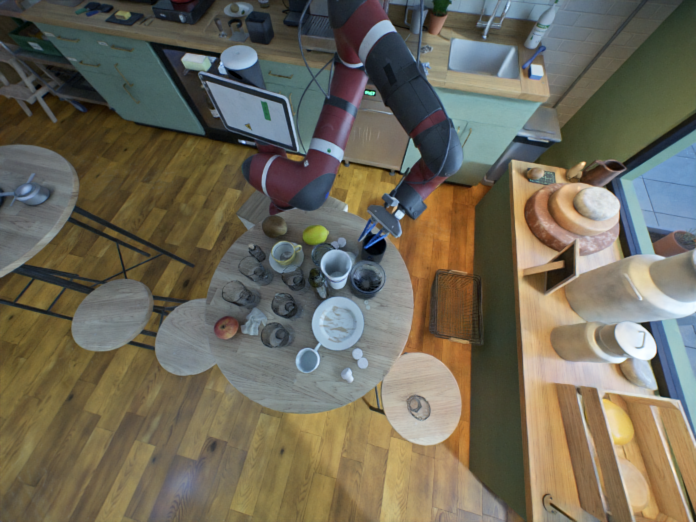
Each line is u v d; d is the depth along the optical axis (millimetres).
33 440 1458
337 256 732
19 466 1409
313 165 684
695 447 857
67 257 1940
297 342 752
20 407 1526
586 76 1746
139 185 2239
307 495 1361
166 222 2079
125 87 2076
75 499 1351
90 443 1452
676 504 887
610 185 1548
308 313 789
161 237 2020
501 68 1689
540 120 1759
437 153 510
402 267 857
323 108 688
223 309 792
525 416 1064
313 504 1346
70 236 2017
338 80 675
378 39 484
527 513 954
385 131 1849
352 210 2144
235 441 1459
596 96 1797
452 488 1378
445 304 1803
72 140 2463
